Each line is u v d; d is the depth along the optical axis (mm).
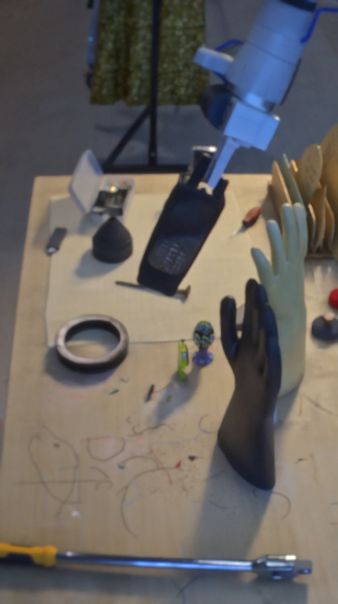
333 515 1142
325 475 1199
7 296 2700
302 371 1343
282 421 1271
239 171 3637
